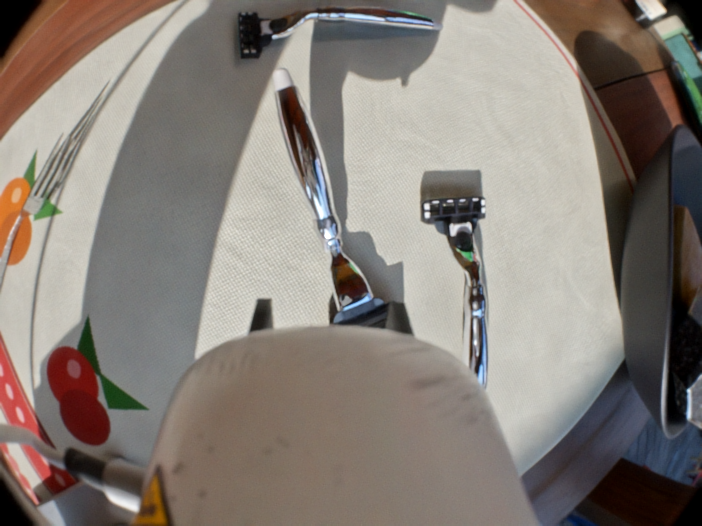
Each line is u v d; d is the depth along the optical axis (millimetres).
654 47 286
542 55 205
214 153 160
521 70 199
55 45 130
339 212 172
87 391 142
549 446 198
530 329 193
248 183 164
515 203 192
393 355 57
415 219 179
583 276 203
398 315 90
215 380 52
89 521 120
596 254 207
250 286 163
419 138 181
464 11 192
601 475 218
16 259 131
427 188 181
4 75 108
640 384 162
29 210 124
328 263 170
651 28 307
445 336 181
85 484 125
